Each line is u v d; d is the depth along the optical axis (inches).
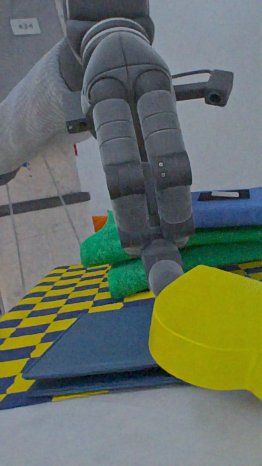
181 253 20.45
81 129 15.40
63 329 15.14
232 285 9.34
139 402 9.25
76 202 61.72
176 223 13.64
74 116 15.10
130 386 9.66
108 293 19.20
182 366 7.37
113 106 13.13
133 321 12.47
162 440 7.75
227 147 153.36
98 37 15.81
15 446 8.38
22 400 10.18
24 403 10.00
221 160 153.77
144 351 10.11
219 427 7.84
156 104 13.11
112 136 12.91
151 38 17.33
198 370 7.24
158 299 8.39
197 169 154.10
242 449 7.12
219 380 7.23
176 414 8.53
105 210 155.61
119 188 12.69
